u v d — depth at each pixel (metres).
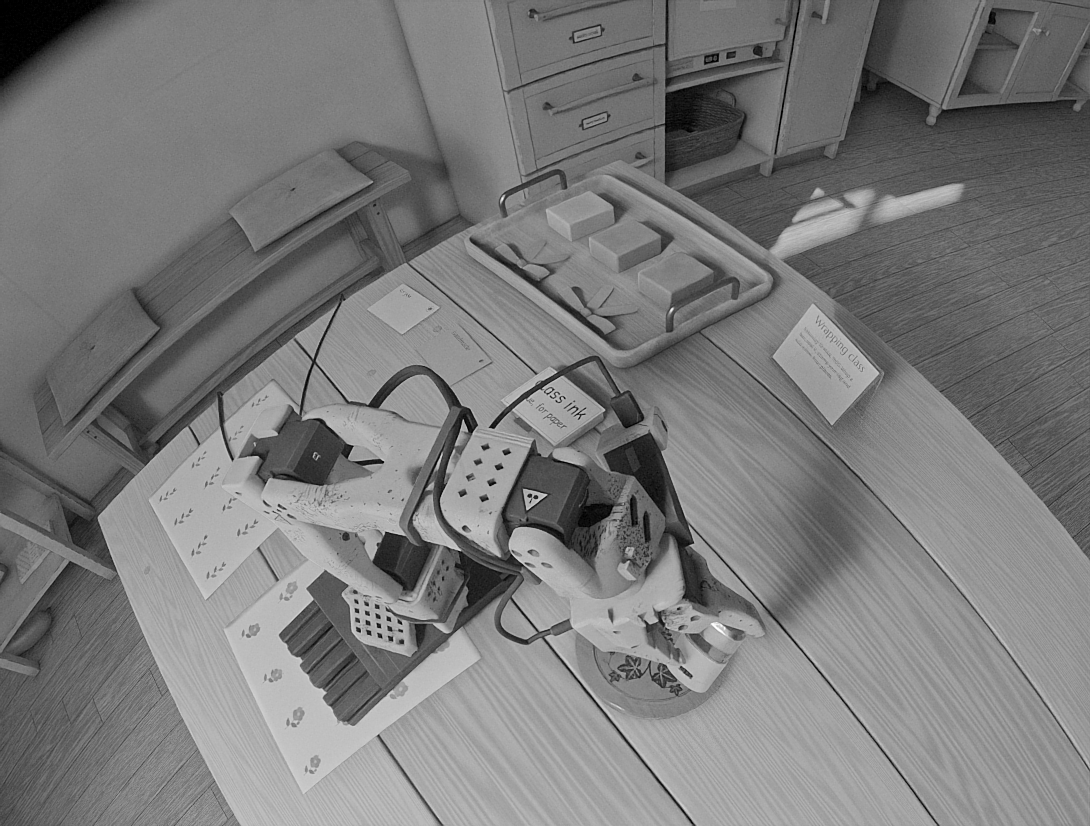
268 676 0.509
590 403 0.501
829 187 1.317
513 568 0.254
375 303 0.525
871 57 1.181
